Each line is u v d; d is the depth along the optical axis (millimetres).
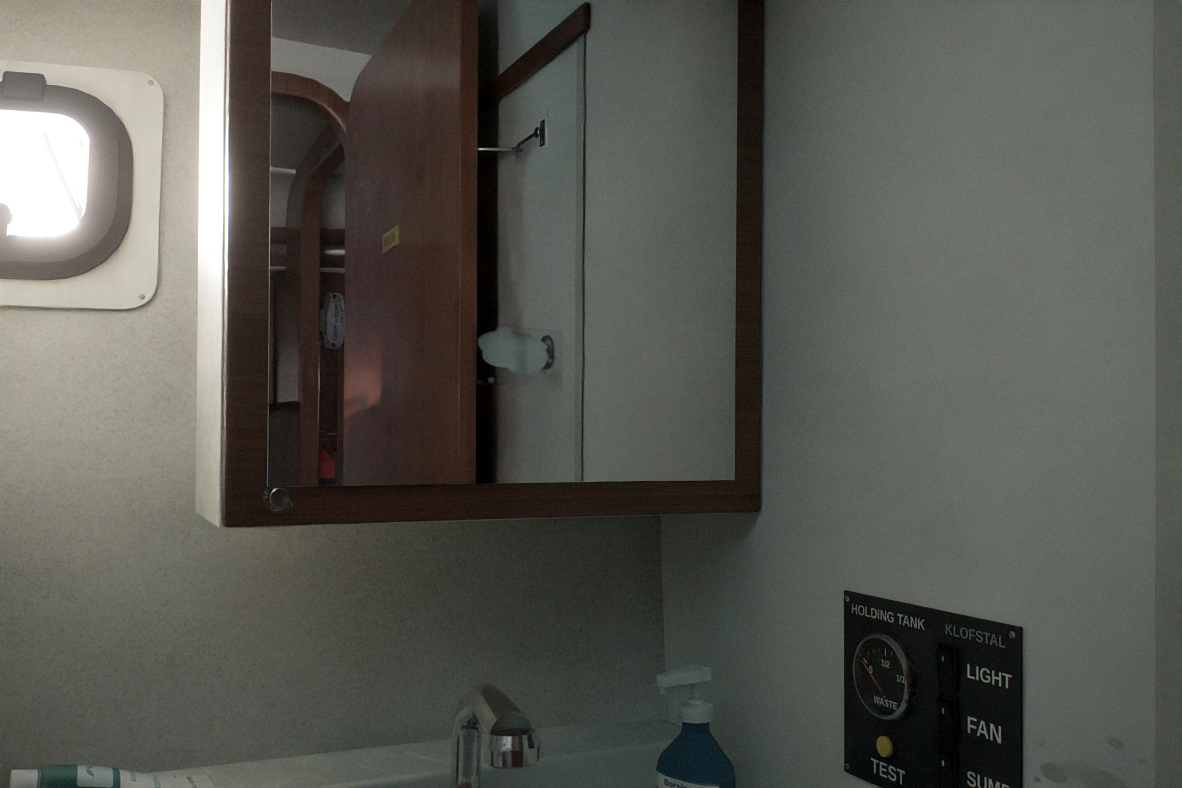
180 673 1091
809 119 984
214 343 893
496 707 867
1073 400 721
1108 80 698
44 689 1059
